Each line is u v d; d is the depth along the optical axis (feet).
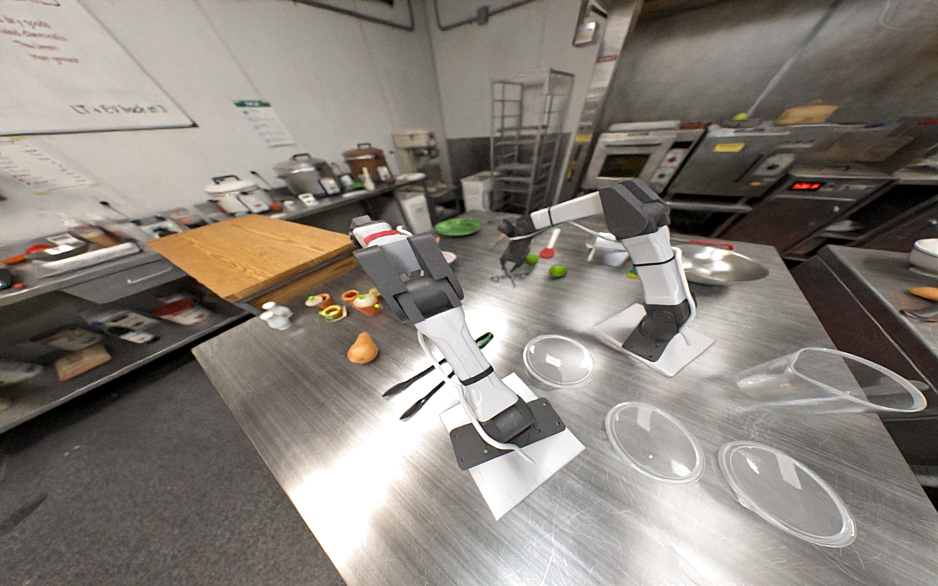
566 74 6.079
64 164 3.818
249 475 3.165
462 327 0.874
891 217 4.619
